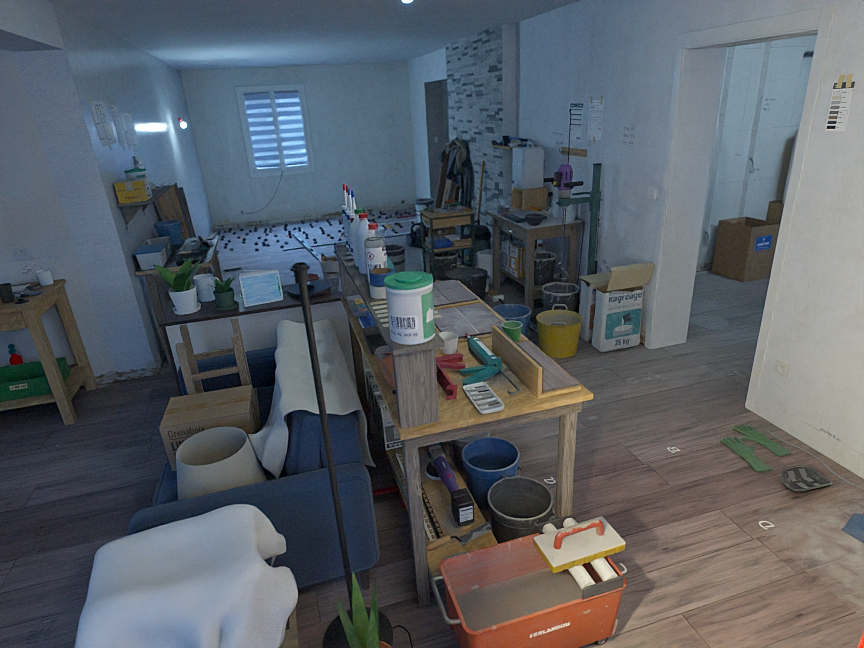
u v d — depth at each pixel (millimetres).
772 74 5172
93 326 3928
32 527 2676
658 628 1986
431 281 1617
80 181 3584
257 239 8461
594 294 4147
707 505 2553
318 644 2004
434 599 2156
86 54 3732
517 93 5550
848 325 2617
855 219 2505
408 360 1680
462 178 6864
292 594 1611
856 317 2574
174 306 3199
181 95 8087
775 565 2215
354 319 2700
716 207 5542
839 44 2449
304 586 2071
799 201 2758
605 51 4068
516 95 5578
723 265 5570
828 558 2232
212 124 8767
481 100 6100
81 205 3634
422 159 9353
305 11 4008
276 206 9499
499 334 2149
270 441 2065
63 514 2752
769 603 2055
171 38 4955
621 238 4250
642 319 4159
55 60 3319
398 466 2651
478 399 1891
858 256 2519
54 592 2296
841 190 2546
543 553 1829
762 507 2520
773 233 5259
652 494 2643
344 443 2012
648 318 4068
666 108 3554
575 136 4642
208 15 3930
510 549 1993
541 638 1772
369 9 4088
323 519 1966
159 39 4972
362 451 2198
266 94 8760
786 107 5350
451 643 1977
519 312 4317
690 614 2031
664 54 3493
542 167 5071
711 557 2270
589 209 4383
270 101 8835
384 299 2047
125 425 3522
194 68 8197
